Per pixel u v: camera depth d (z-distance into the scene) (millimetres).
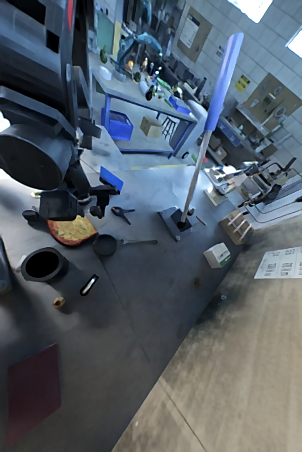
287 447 131
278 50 2611
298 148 2827
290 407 152
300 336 208
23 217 298
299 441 130
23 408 182
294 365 182
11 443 167
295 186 1500
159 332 314
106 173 404
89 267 311
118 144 1745
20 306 232
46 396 195
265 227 775
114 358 256
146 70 4723
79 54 251
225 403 184
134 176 546
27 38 99
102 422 213
